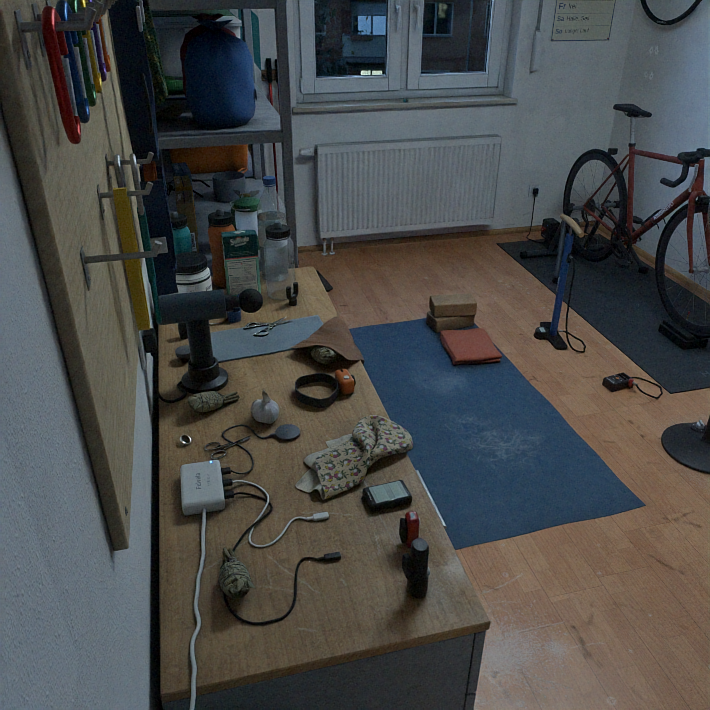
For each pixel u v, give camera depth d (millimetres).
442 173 4346
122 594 772
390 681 962
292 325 1702
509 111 4374
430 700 1012
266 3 1722
